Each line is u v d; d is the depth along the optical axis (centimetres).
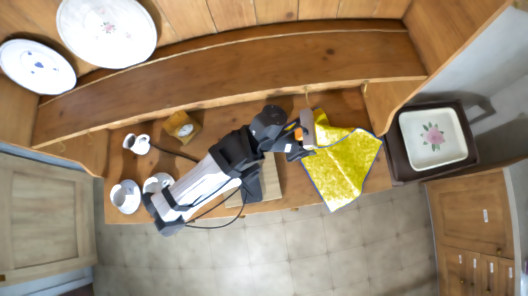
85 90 40.6
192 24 39.1
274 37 42.9
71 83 39.0
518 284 55.7
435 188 135.8
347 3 39.8
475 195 96.3
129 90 40.1
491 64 73.5
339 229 150.0
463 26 27.3
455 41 30.4
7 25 17.6
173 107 38.8
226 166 40.9
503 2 17.8
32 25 21.6
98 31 31.0
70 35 27.5
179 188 39.4
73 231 120.1
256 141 43.3
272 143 47.8
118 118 38.3
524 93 88.7
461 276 102.7
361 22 44.5
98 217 148.8
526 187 66.8
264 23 43.4
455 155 91.5
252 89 39.6
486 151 131.5
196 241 147.1
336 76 40.3
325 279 140.2
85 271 126.5
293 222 151.6
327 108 79.3
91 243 135.6
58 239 102.5
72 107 39.5
